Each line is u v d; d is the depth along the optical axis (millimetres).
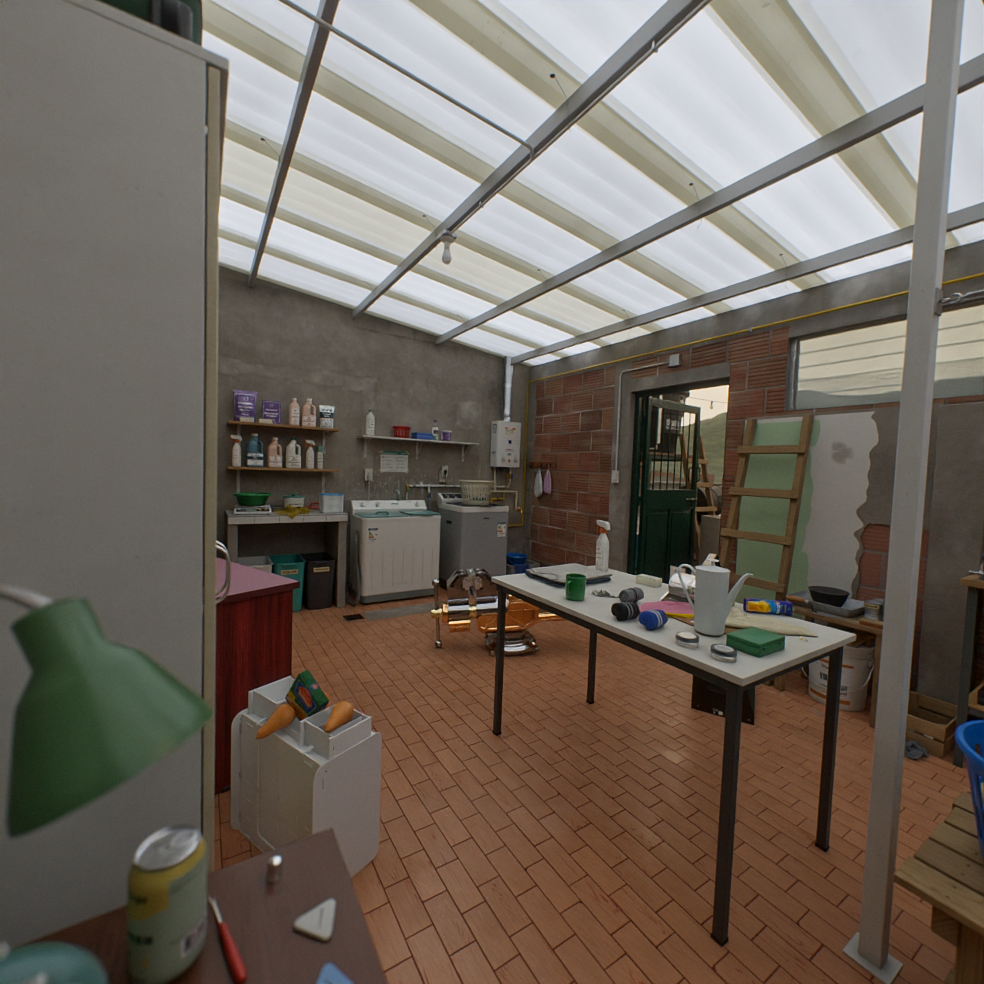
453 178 2443
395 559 4250
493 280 3509
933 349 1124
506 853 1516
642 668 3007
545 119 1995
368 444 4507
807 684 2859
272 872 554
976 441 2310
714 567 1474
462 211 2569
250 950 476
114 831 641
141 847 456
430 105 2005
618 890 1395
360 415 4548
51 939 480
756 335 3313
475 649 3225
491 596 3205
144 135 614
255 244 3431
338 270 3644
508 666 2964
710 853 1545
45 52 559
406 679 2733
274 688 1641
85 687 337
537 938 1243
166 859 445
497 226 2801
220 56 653
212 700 697
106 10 586
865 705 2615
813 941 1262
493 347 5122
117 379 614
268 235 3066
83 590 608
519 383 5550
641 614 1523
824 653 1485
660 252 2890
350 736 1374
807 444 2947
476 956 1192
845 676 2530
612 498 4463
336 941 488
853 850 1580
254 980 449
